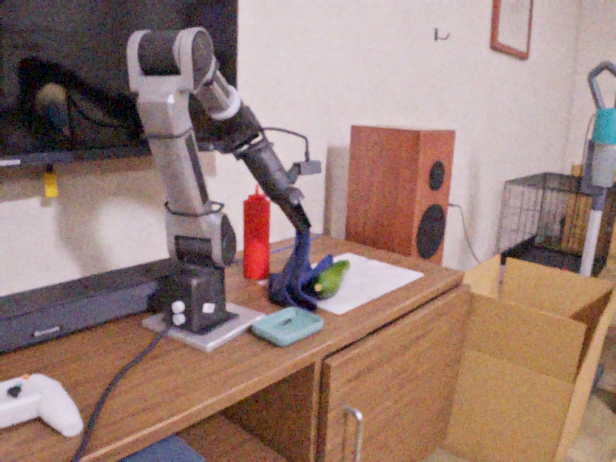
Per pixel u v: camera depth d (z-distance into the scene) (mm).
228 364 666
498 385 1114
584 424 1336
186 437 857
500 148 2452
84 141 803
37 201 870
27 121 727
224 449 831
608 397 1469
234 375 639
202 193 679
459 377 1185
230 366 661
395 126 1295
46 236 895
